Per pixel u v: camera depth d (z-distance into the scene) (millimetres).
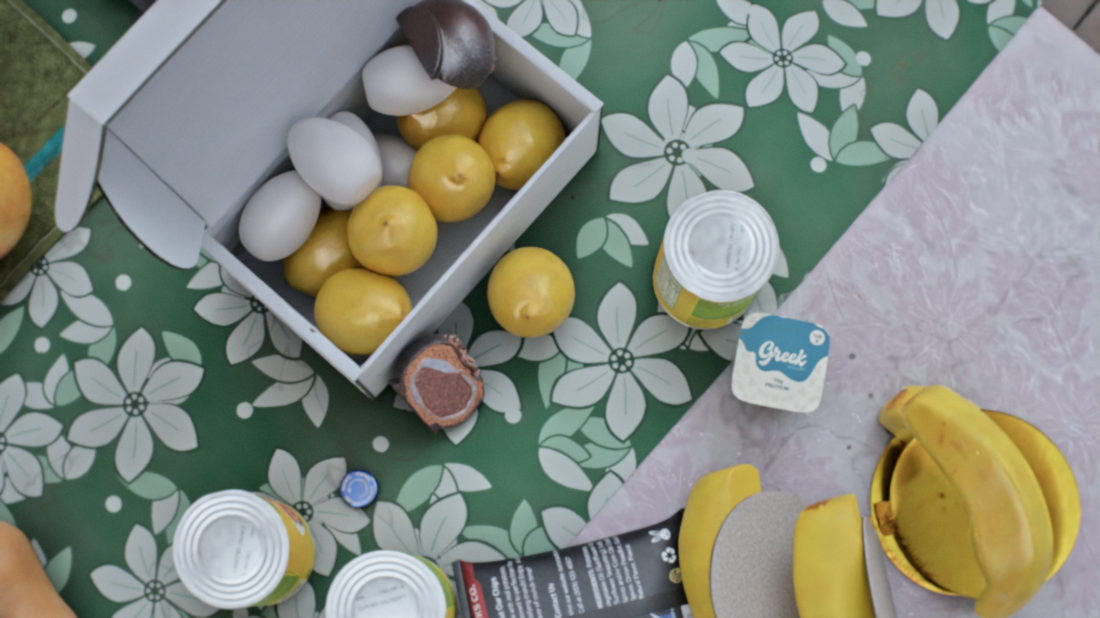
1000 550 856
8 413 972
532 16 1033
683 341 983
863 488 964
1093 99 1023
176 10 777
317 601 946
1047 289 993
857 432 972
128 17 1034
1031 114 1020
